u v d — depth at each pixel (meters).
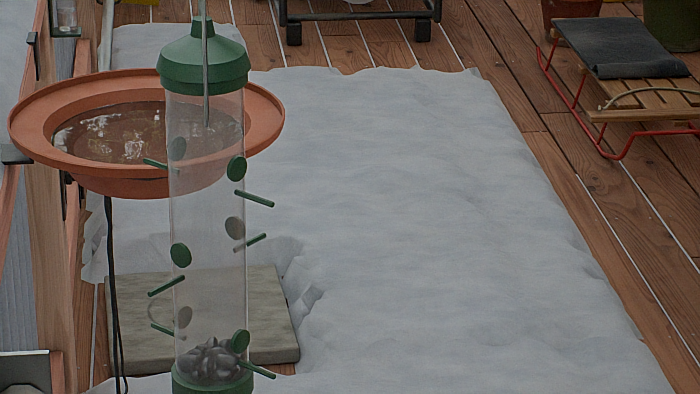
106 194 1.938
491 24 5.451
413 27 5.410
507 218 3.861
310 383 3.148
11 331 2.528
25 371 1.138
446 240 3.678
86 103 2.081
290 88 4.583
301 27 5.186
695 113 4.186
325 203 3.870
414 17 5.238
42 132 1.966
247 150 1.889
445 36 5.330
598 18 4.952
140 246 3.634
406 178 4.008
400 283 3.480
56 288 2.932
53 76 2.821
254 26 5.397
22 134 1.953
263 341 3.313
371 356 3.224
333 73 4.752
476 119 4.470
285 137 4.261
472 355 3.254
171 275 3.587
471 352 3.256
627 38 4.783
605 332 3.322
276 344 3.302
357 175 4.011
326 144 4.197
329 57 5.113
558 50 5.204
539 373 3.179
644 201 4.096
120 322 3.381
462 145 4.272
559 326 3.339
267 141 1.923
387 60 5.090
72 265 3.398
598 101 4.769
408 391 3.128
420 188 3.953
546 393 3.120
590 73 4.609
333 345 3.250
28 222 2.869
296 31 5.187
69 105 2.060
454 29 5.395
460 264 3.583
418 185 3.983
